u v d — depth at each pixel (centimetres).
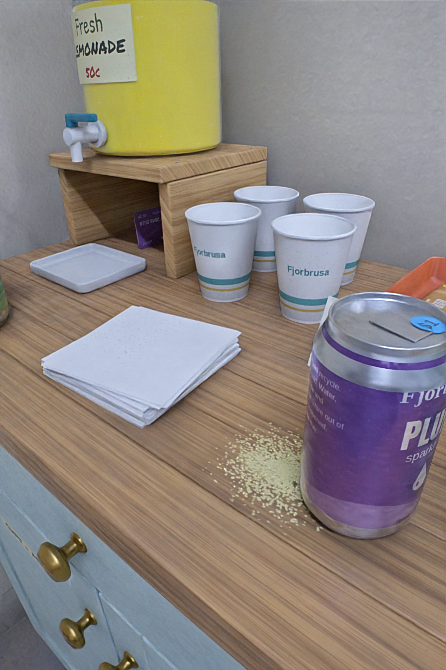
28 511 43.8
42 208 75.3
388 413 18.4
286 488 27.0
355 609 20.5
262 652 19.2
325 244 39.7
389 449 19.4
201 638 26.5
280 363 38.9
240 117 65.2
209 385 36.3
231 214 50.7
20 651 95.0
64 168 59.7
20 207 72.3
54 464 29.1
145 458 29.4
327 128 57.5
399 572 22.0
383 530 22.3
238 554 23.3
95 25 47.1
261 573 22.3
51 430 31.9
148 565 23.9
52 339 43.3
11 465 40.4
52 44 67.5
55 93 70.5
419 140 50.9
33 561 57.9
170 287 53.4
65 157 58.5
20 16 62.6
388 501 21.1
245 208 49.7
